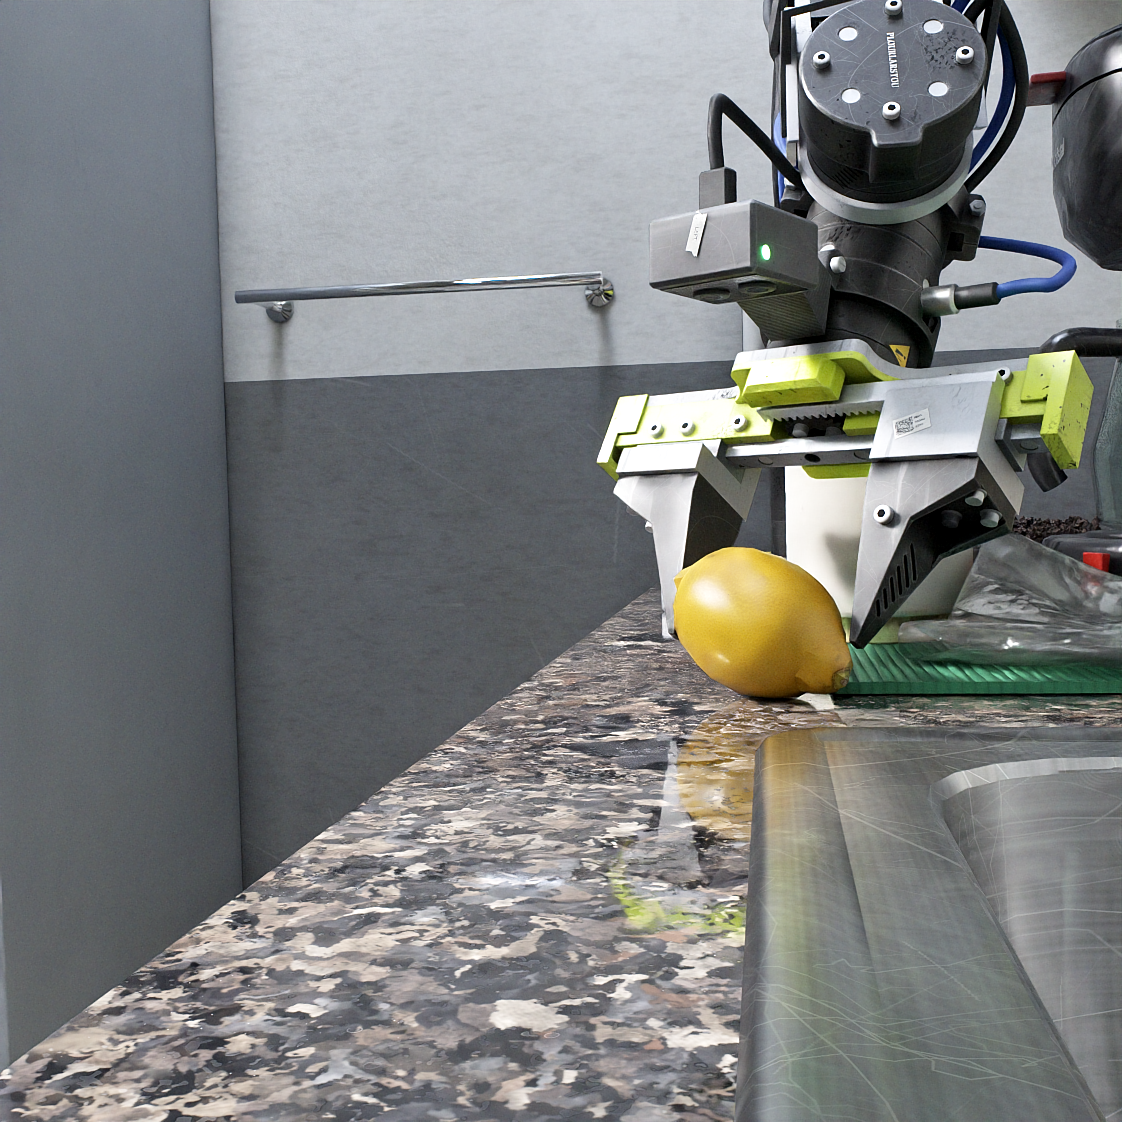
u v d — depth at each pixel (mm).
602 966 191
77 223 993
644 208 1188
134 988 187
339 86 1227
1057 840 318
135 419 1079
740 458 499
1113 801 318
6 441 896
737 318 1179
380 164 1225
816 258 442
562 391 1208
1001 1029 159
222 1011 178
